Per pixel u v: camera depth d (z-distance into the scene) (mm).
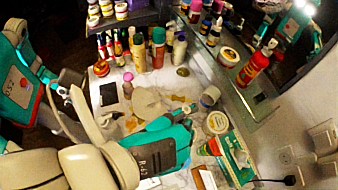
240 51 388
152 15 621
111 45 752
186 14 479
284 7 179
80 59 1798
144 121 559
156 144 99
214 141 387
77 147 58
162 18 646
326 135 149
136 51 532
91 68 661
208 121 513
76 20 2361
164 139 105
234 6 311
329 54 127
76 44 1958
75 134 570
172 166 108
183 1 433
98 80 629
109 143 86
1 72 127
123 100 594
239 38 351
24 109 231
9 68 160
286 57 229
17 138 927
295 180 234
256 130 416
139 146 93
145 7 654
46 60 1739
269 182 370
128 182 71
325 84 155
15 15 1318
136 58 571
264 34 264
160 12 608
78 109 78
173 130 115
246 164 395
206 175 392
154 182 435
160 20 652
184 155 118
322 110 170
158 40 525
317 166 173
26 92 243
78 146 59
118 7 517
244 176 408
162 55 617
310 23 138
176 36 644
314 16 121
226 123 515
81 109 78
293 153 259
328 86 147
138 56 558
